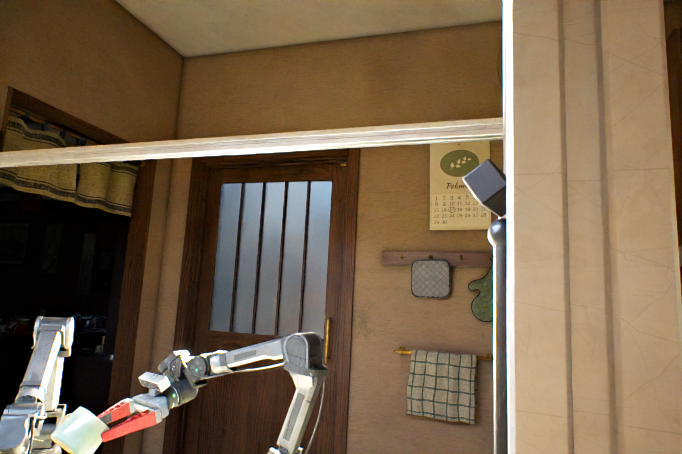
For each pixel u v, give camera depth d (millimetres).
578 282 133
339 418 2451
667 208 122
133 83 2695
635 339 119
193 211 2911
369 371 2459
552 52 137
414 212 2528
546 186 132
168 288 2887
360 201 2626
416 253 2465
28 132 2204
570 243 136
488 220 2398
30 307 7122
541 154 133
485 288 2303
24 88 2064
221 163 2926
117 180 2717
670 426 114
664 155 124
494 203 382
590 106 140
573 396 129
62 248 7131
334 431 2459
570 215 137
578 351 131
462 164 2487
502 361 396
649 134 126
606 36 134
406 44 2701
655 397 116
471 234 2425
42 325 1248
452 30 2636
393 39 2730
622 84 130
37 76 2123
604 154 132
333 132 1216
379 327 2481
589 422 127
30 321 4448
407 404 2301
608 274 127
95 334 4526
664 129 125
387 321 2475
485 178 374
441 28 2656
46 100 2166
